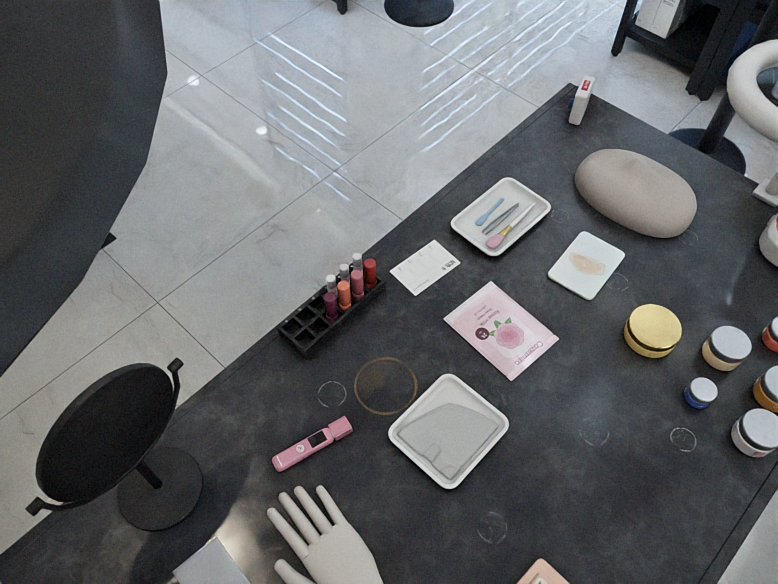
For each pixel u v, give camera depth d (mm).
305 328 1124
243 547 956
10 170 110
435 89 2772
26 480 1879
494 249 1242
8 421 1977
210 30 3005
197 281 2249
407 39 2957
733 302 1177
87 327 2153
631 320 1115
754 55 799
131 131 123
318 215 2403
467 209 1279
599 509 981
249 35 2983
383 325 1157
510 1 3106
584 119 1436
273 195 2458
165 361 2082
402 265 1226
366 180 2495
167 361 2082
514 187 1322
